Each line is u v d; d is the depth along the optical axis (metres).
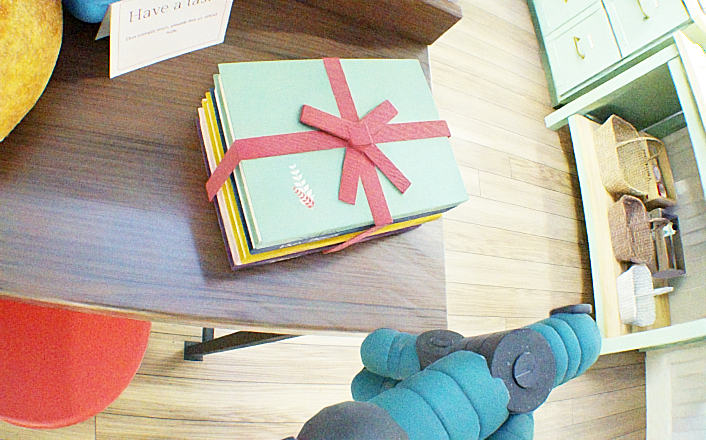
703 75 1.517
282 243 0.317
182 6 0.345
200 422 1.175
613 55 1.851
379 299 0.416
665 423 1.939
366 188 0.342
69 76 0.338
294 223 0.311
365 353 0.141
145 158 0.354
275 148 0.317
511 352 0.091
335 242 0.369
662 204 2.089
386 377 0.151
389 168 0.355
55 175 0.316
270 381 1.297
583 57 2.005
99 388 0.534
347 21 0.487
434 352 0.131
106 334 0.560
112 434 1.056
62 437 0.988
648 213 2.033
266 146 0.315
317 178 0.327
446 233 1.721
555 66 2.153
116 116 0.350
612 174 1.924
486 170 1.904
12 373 0.483
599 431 1.850
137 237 0.336
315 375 1.362
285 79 0.337
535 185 2.026
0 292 0.277
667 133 2.160
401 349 0.138
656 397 2.023
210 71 0.399
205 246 0.359
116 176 0.339
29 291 0.287
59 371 0.516
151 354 1.167
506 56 2.198
